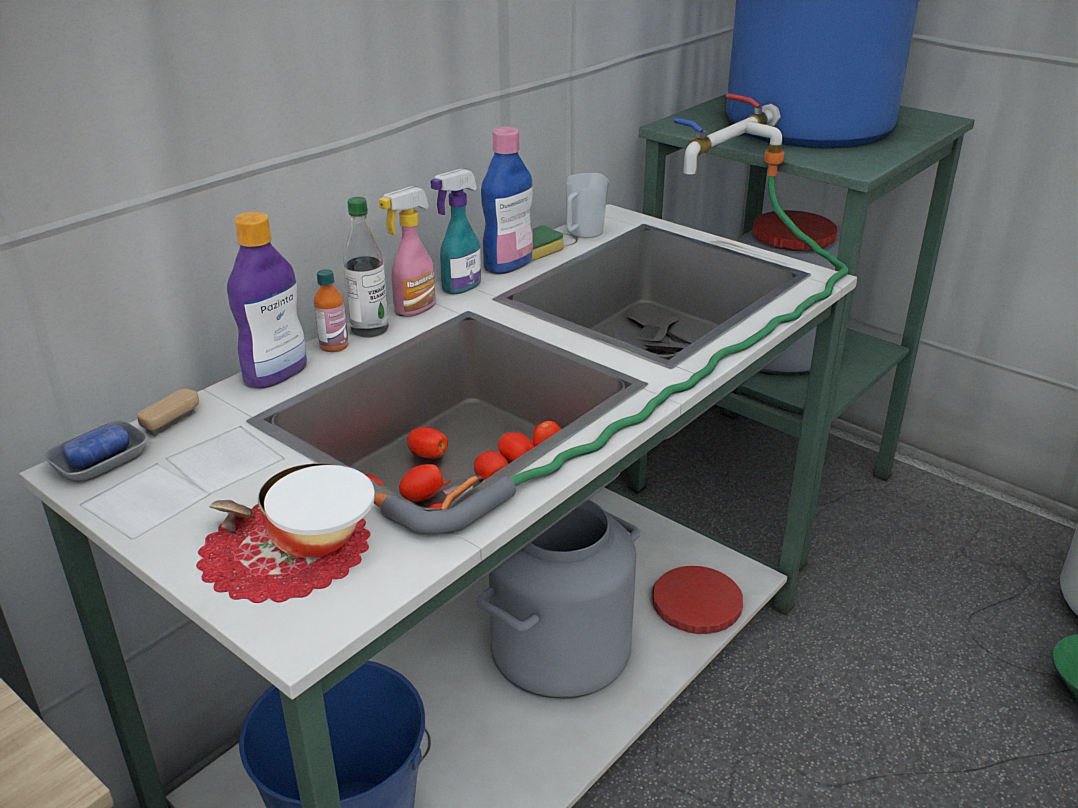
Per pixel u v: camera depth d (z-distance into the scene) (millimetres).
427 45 1832
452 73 1902
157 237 1545
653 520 2502
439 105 1904
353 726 1800
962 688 2205
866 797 1971
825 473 2876
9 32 1290
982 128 2460
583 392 1700
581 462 1445
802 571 2525
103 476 1415
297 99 1654
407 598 1208
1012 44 2342
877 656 2284
